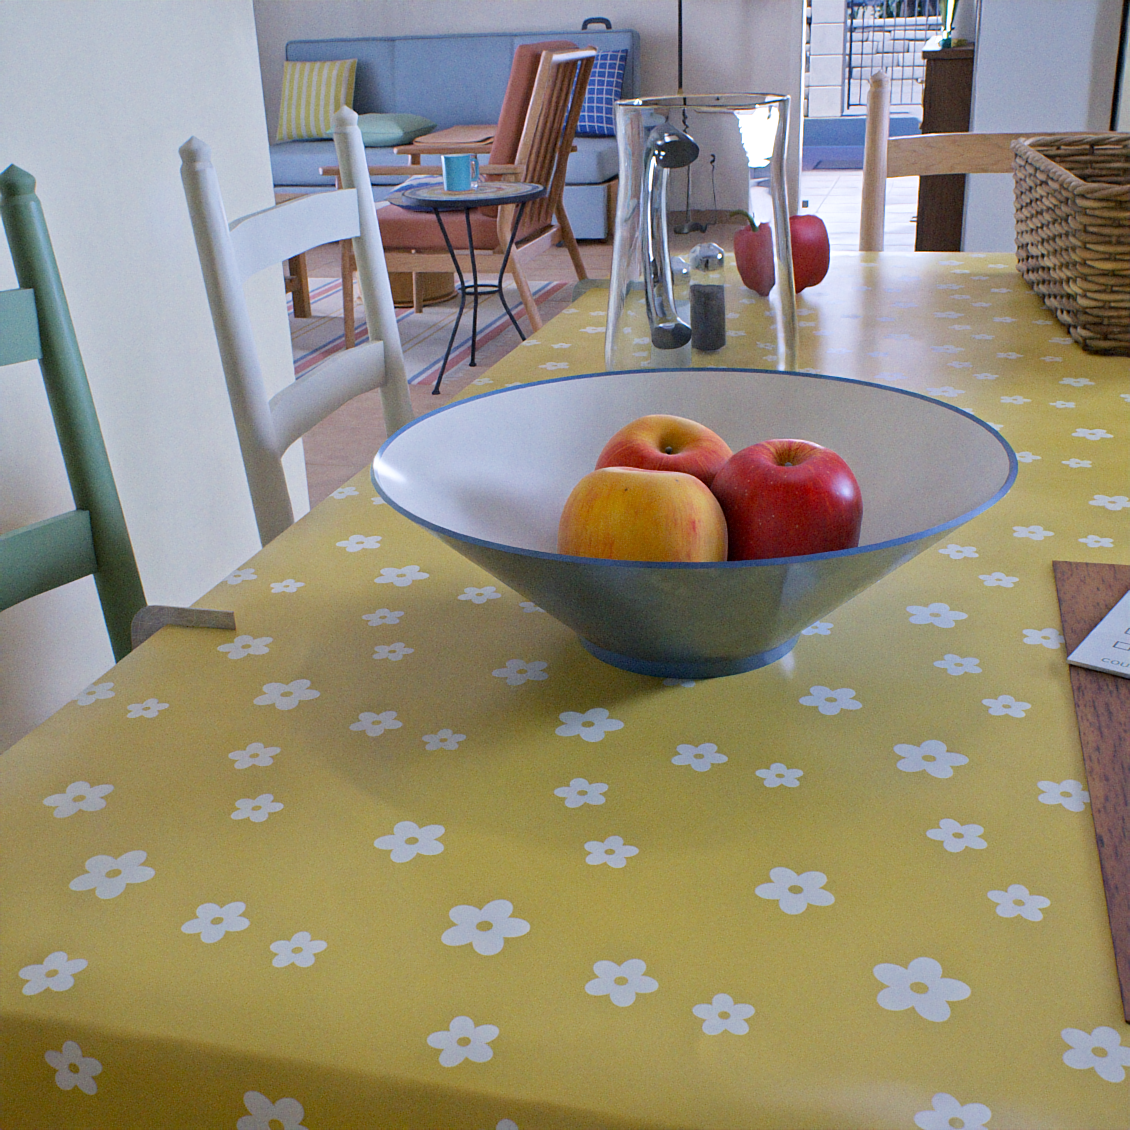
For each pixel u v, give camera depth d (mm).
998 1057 359
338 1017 382
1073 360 1032
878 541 589
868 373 1018
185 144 1083
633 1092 352
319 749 523
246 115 2148
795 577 473
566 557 467
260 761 516
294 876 446
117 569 1002
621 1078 357
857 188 7805
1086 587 635
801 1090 350
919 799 475
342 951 409
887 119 1691
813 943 405
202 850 462
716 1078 355
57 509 1748
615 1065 361
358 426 3626
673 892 431
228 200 2112
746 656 563
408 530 742
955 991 383
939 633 599
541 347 1134
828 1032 370
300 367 4248
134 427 1905
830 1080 353
